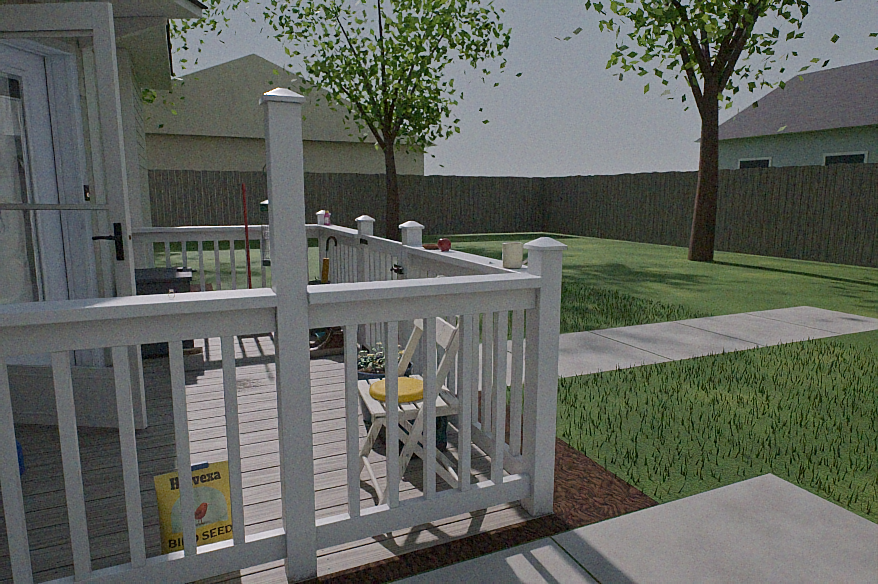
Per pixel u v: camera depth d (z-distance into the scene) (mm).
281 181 1590
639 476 2407
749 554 1933
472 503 2051
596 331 5087
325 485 2377
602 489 2357
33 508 2194
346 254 4586
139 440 2801
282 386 1676
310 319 1708
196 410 3196
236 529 1711
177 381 1581
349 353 1777
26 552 1496
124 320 1503
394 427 1879
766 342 4733
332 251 5044
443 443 2679
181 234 4790
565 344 4640
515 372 2252
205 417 3091
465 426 1993
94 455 2638
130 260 2753
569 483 2405
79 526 1533
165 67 6052
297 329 1670
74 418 1506
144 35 4828
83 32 2606
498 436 2057
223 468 1924
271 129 1559
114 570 1598
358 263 4124
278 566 1862
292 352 1674
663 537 2027
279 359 1662
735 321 5518
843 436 2810
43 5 2588
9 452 1441
